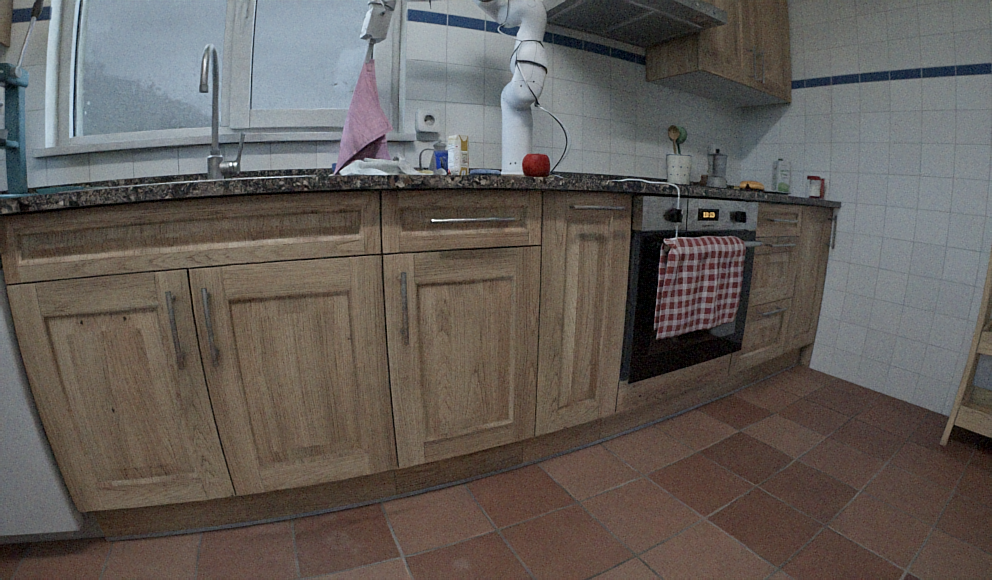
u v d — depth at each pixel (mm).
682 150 2072
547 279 1155
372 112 1132
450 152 1053
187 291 779
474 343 1098
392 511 1098
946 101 1274
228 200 785
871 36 1499
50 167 969
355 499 1102
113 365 726
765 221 1570
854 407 1562
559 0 1411
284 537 951
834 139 1784
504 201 1057
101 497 736
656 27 1555
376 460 1038
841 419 1480
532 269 1129
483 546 982
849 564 786
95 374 709
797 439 1382
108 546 782
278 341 884
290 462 943
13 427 613
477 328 1093
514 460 1315
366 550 944
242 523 965
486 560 935
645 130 1942
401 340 1010
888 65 1465
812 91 1838
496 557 945
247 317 847
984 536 736
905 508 925
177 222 752
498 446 1276
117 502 755
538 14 1226
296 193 845
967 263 1294
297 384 919
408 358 1026
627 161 1927
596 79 1773
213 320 813
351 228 914
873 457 1199
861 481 1088
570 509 1122
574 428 1398
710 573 848
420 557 935
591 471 1299
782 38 1836
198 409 824
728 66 1673
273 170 1291
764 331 1712
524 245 1168
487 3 1258
